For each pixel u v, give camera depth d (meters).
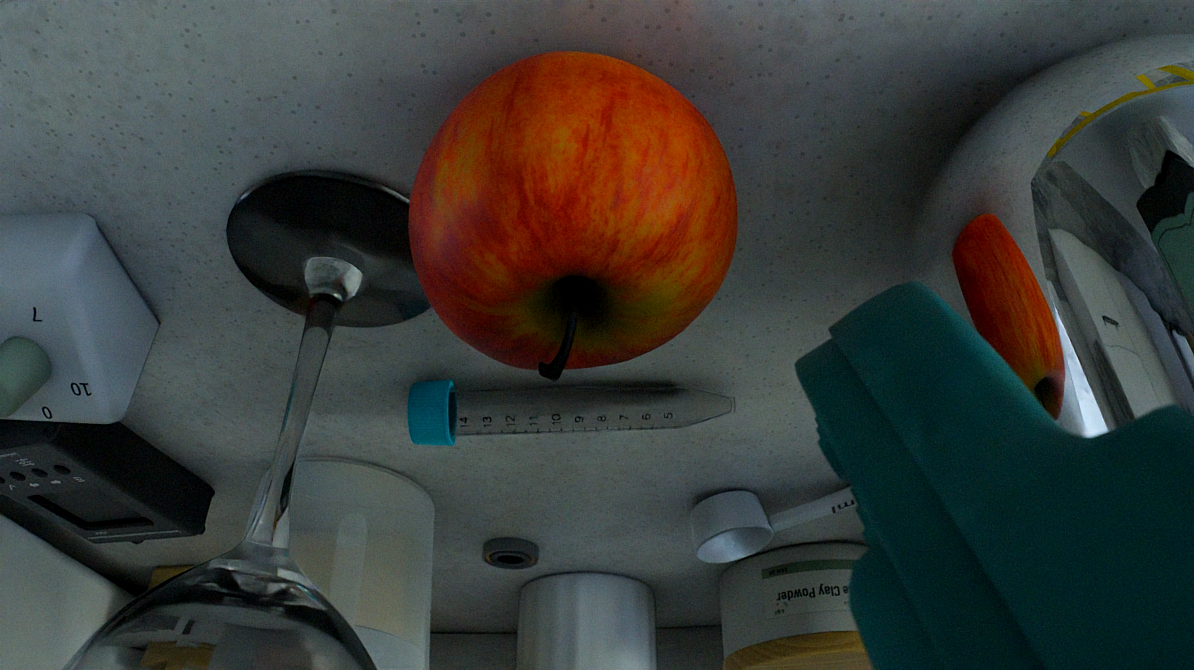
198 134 0.202
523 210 0.149
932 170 0.215
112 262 0.232
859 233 0.235
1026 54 0.183
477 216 0.152
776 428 0.328
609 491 0.374
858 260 0.245
